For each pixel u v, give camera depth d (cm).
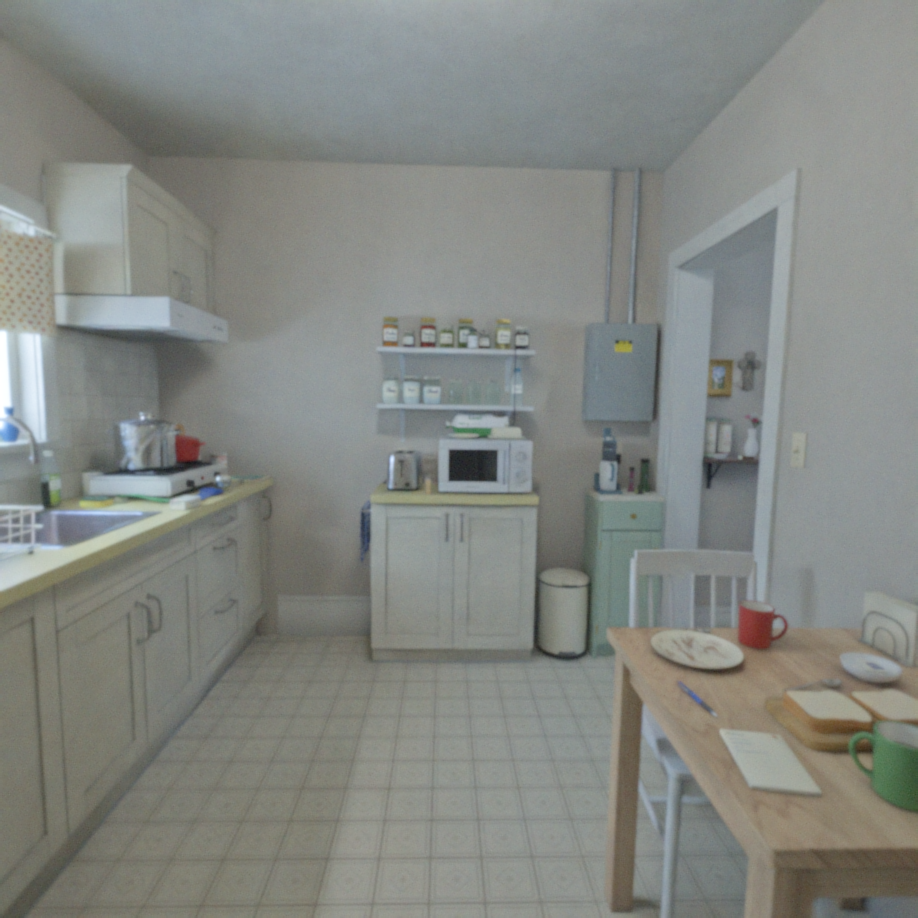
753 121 212.2
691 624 175.2
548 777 199.2
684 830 175.2
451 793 190.1
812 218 177.2
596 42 194.1
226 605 255.1
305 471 309.8
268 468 309.0
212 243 295.9
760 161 207.1
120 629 172.4
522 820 178.2
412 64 208.4
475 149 276.3
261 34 193.0
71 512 202.5
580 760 209.2
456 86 222.2
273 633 318.7
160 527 186.5
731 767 89.3
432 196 297.0
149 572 187.5
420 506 272.2
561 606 290.6
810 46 179.4
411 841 168.8
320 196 295.2
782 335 188.7
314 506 312.0
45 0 178.5
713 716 104.1
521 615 279.5
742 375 297.0
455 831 173.1
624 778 142.2
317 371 304.4
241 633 274.8
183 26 189.6
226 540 254.0
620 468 315.3
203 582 231.9
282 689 257.2
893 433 144.0
